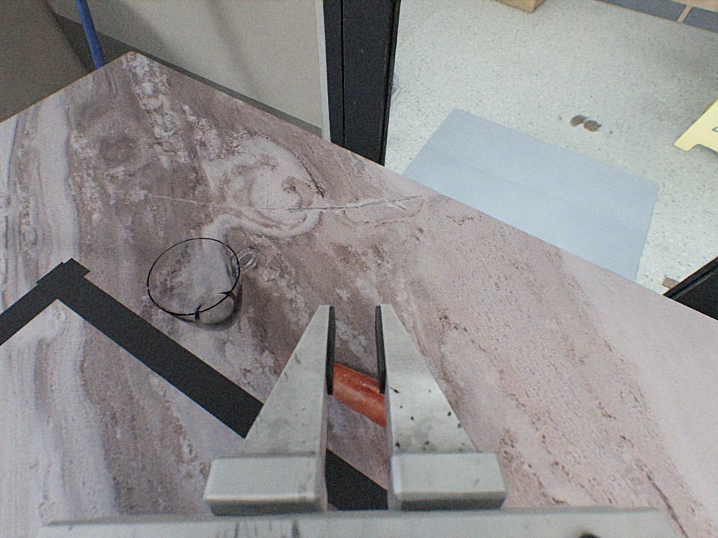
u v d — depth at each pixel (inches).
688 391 15.27
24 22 48.19
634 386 15.33
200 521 3.34
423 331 16.37
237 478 3.88
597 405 14.90
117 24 44.66
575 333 16.48
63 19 50.11
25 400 14.51
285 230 19.06
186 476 13.30
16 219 19.04
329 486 13.23
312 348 5.41
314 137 22.77
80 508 12.74
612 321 16.82
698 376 15.60
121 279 17.37
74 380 14.95
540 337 16.35
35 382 14.87
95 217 19.22
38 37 50.07
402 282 17.63
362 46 29.91
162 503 12.87
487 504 3.88
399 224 19.42
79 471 13.31
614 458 13.92
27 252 18.02
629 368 15.71
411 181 21.04
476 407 14.75
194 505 12.86
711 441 14.30
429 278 17.77
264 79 38.30
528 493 13.27
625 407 14.88
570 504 13.12
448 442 4.30
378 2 26.75
